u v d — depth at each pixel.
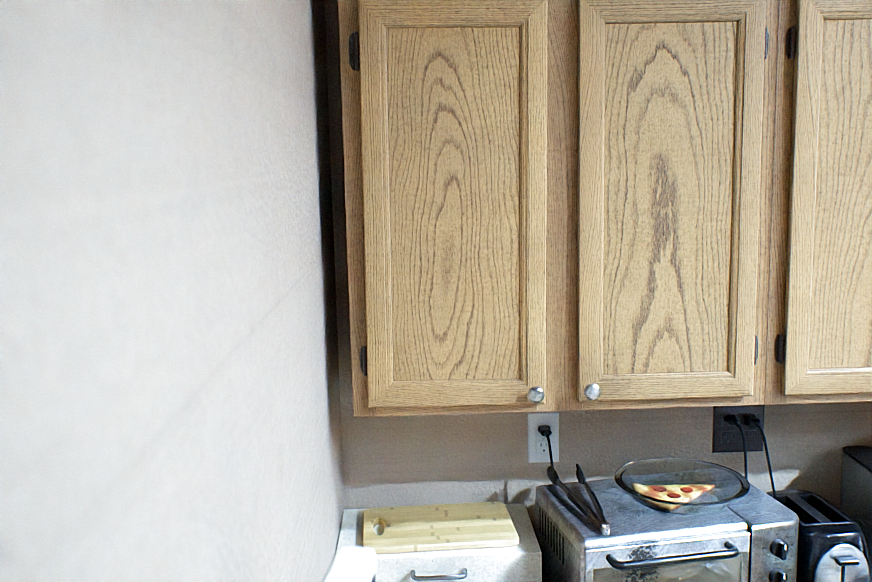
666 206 1.558
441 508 1.869
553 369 1.609
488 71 1.514
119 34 0.501
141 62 0.542
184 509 0.614
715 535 1.584
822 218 1.570
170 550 0.577
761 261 1.591
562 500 1.731
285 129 1.172
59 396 0.403
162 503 0.562
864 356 1.611
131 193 0.516
